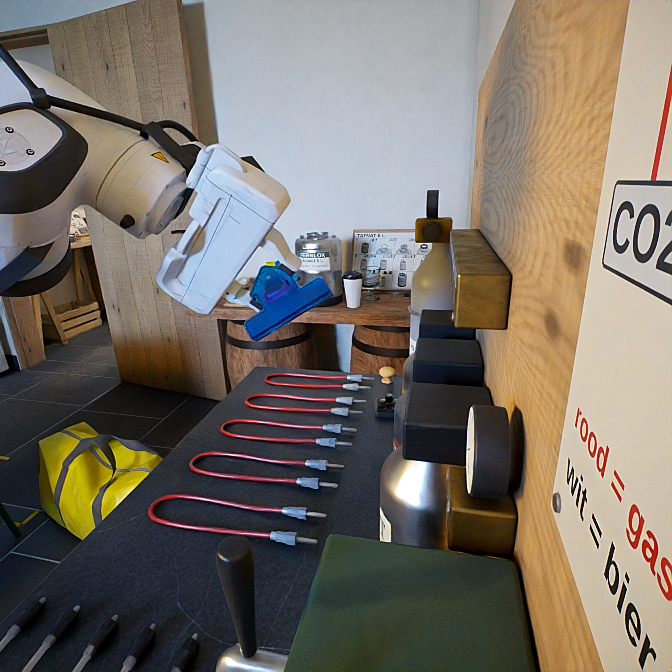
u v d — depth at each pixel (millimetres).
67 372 3179
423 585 265
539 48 290
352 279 1885
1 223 337
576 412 178
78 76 2309
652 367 117
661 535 108
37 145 340
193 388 2719
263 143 2286
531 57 317
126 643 456
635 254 130
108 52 2187
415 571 275
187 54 2051
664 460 109
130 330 2782
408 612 249
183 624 474
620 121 145
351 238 2345
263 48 2133
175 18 1985
